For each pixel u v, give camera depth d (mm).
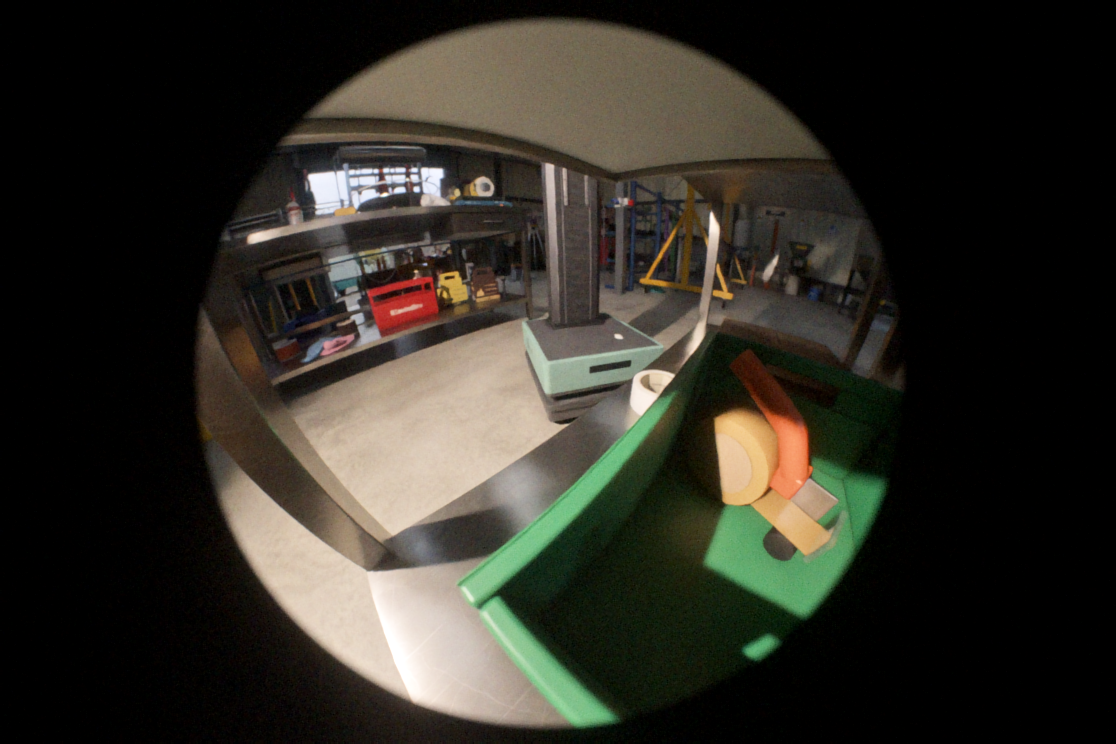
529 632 53
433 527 232
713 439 223
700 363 227
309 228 648
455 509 256
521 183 5811
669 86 88
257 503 396
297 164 2177
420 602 156
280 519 378
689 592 148
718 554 173
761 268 4634
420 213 965
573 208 673
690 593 147
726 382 305
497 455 651
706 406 343
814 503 146
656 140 167
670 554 185
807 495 154
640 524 220
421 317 1370
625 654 114
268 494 98
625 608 147
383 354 1414
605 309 2073
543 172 634
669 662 102
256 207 2129
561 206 663
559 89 103
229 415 75
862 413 166
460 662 115
